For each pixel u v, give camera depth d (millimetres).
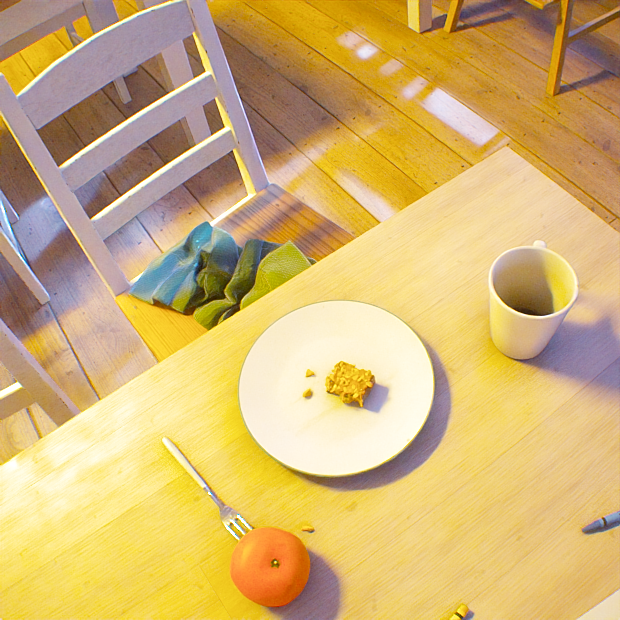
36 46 2561
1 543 612
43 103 889
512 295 659
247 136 1162
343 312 696
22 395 906
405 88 2063
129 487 631
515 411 624
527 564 543
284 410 649
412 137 1929
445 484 594
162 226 1855
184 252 1169
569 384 632
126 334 1662
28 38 1829
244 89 2164
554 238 732
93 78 922
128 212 1096
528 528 560
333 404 646
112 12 2087
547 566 539
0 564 599
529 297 659
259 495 611
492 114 1948
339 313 697
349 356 674
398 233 764
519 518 567
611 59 2048
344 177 1869
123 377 1591
